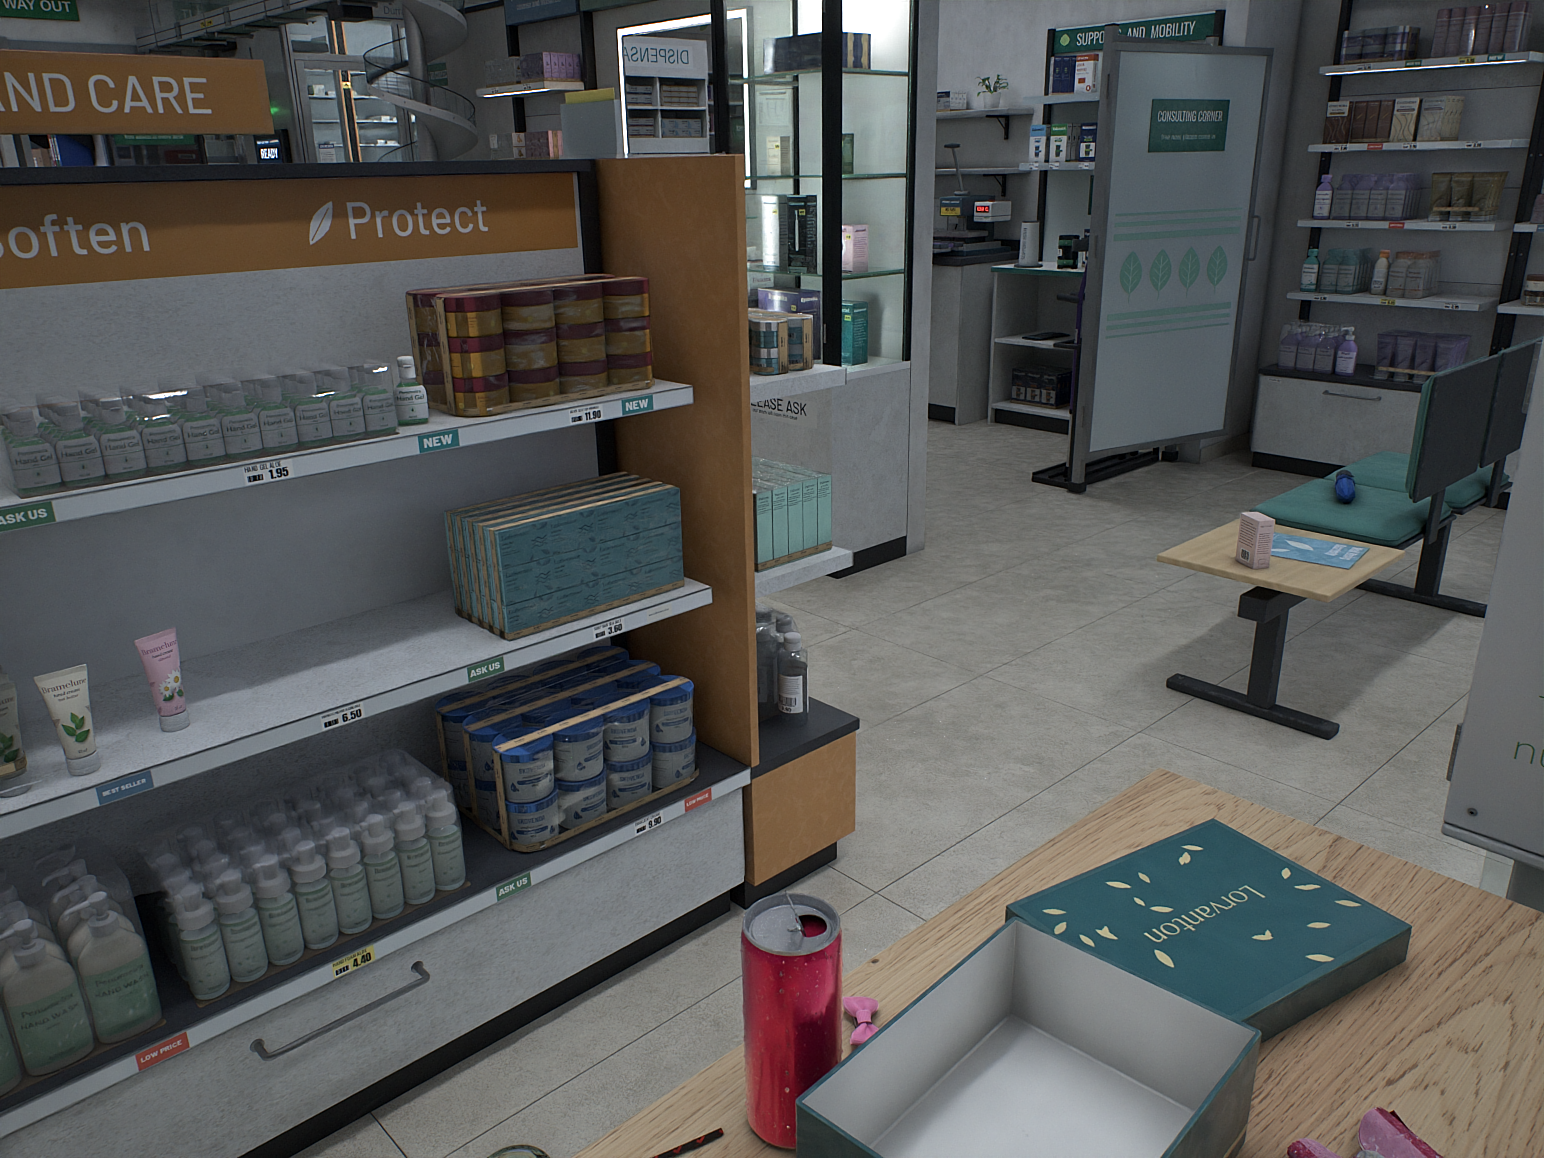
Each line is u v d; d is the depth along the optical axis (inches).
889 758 112.74
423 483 77.63
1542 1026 27.87
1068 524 183.68
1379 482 139.25
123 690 65.83
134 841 70.34
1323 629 141.10
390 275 72.68
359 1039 67.65
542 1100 72.21
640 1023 78.53
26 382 60.82
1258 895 31.16
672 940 86.48
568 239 80.62
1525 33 176.57
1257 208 209.64
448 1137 69.59
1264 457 213.28
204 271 65.34
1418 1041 27.48
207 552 69.16
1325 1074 26.56
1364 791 105.14
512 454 81.73
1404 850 96.14
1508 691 34.60
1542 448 32.40
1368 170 200.83
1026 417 249.67
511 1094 72.73
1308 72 205.13
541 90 193.69
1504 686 34.65
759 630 90.52
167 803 71.14
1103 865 32.65
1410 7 190.25
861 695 126.21
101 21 291.24
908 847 98.04
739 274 72.92
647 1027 78.15
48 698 55.05
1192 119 186.53
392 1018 68.88
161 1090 60.10
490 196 75.93
